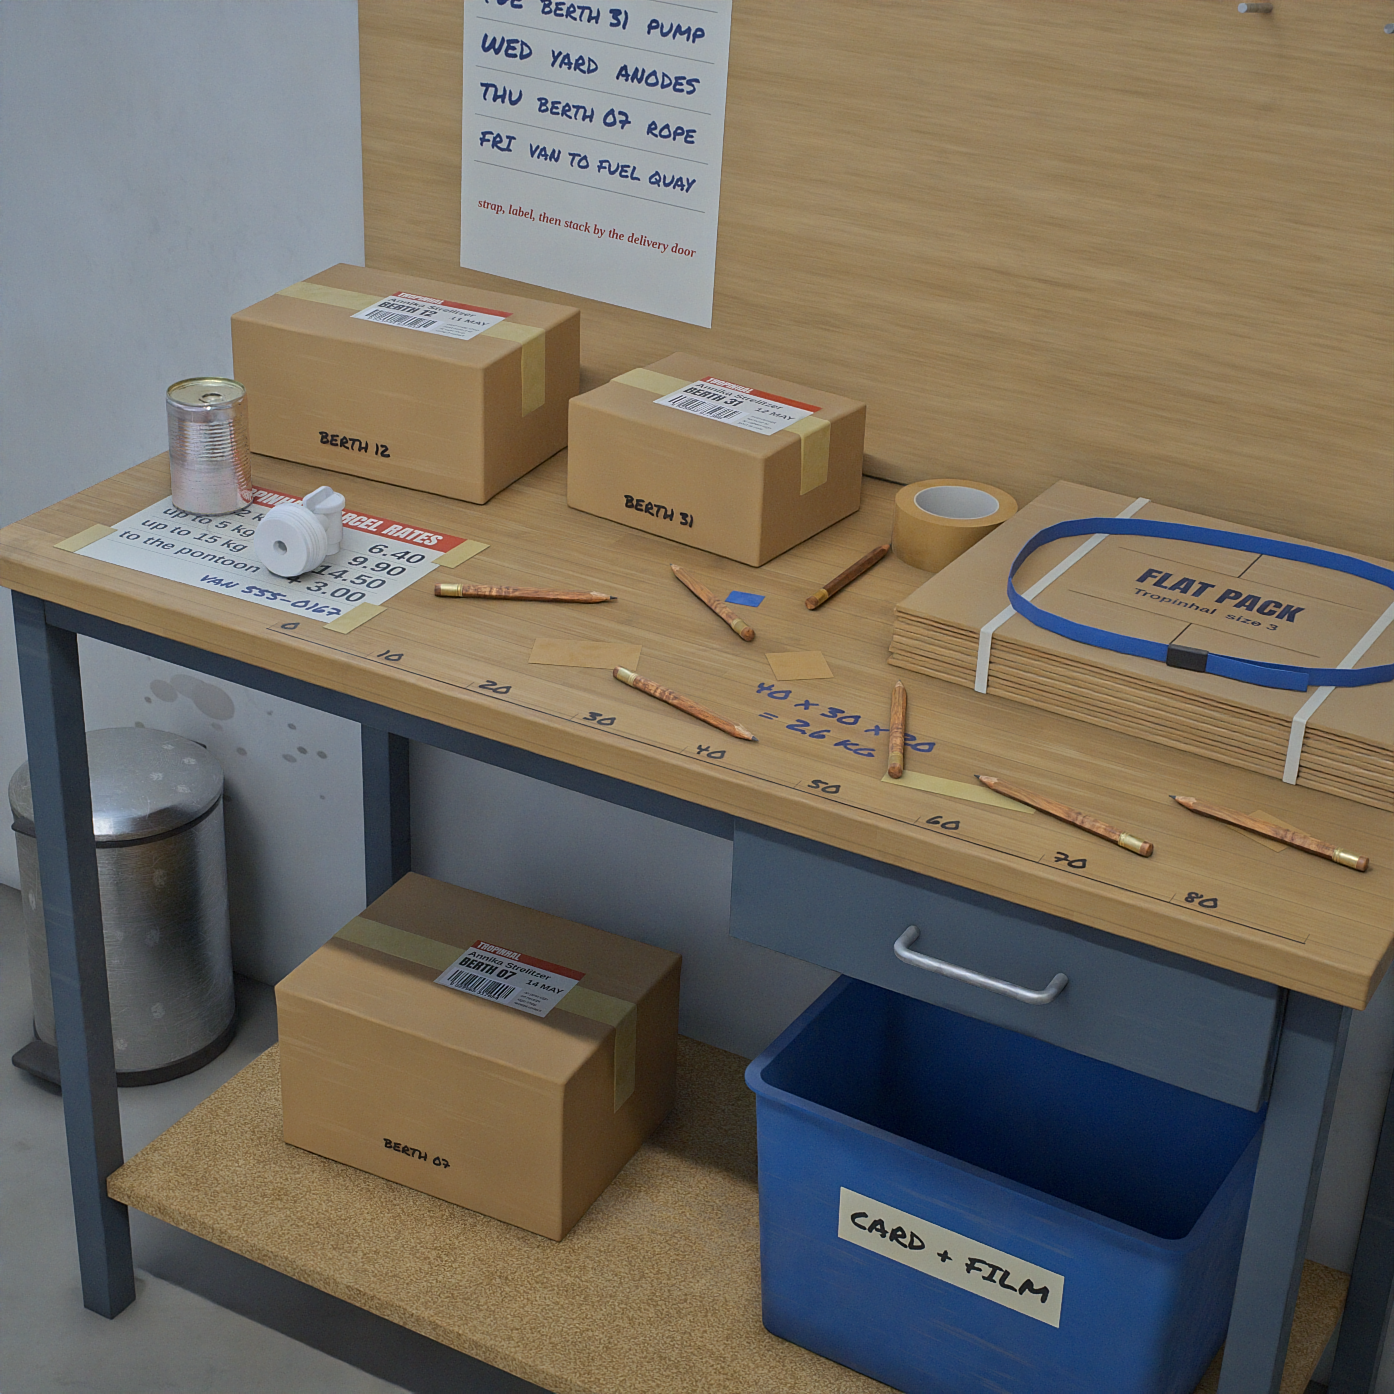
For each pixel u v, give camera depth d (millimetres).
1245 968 1723
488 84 2471
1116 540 2175
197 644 2114
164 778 2891
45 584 2179
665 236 2439
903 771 1903
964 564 2117
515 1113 2438
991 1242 2165
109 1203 2567
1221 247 2163
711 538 2244
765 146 2345
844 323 2378
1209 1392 2329
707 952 2798
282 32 2587
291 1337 2615
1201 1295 2194
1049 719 1989
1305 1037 1756
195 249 2764
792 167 2340
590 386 2555
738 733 1936
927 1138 2534
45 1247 2727
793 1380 2323
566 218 2488
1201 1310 2219
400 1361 2589
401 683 2014
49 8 2731
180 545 2226
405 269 2614
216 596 2136
